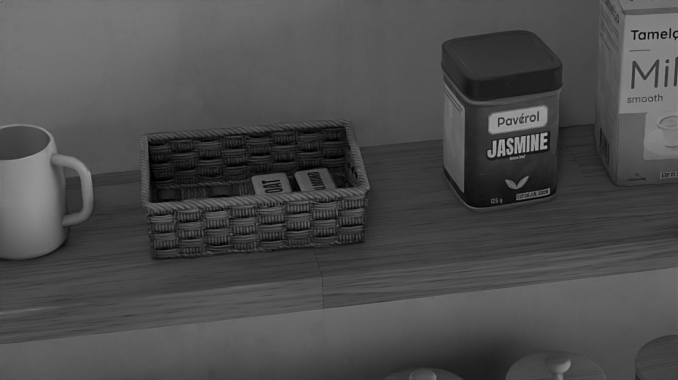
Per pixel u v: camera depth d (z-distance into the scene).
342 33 1.414
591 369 1.500
